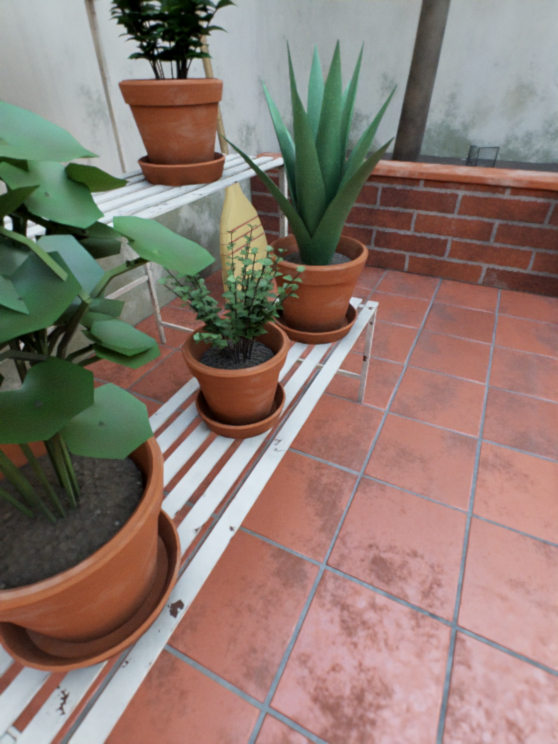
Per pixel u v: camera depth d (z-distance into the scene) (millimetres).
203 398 564
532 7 1437
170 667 540
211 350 529
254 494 459
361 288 1443
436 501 740
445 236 1415
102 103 965
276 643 560
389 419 911
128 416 227
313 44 1785
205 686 523
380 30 1657
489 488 761
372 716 497
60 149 136
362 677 528
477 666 537
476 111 1663
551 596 606
